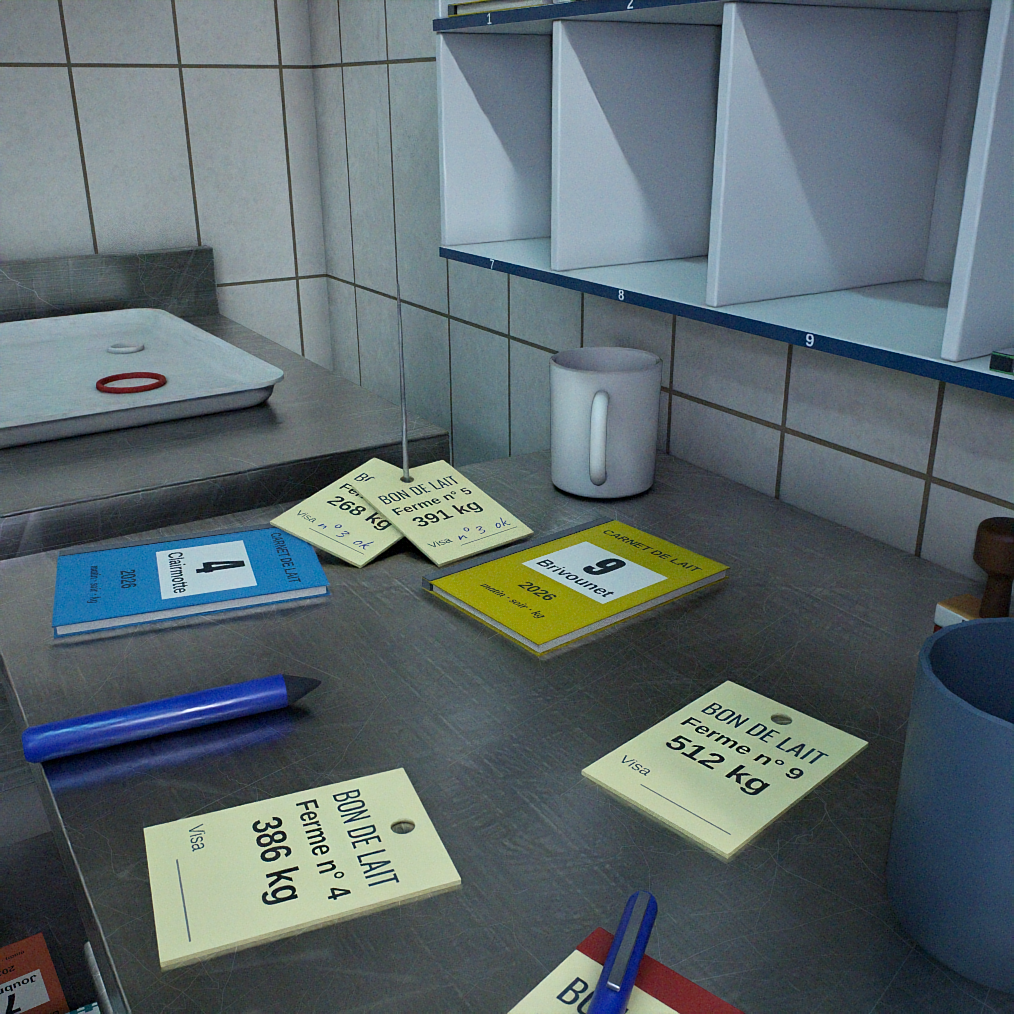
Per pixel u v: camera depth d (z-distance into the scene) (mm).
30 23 1117
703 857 398
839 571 634
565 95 601
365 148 1204
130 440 819
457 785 440
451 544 662
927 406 630
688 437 822
